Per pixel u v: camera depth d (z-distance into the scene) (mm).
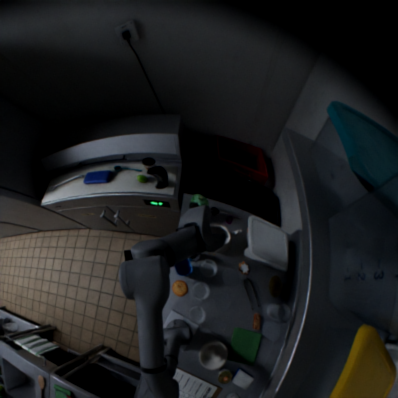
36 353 1253
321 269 91
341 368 86
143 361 267
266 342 569
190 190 897
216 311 650
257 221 382
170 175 533
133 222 1111
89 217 1141
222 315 642
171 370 394
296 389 151
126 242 1586
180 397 798
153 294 243
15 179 610
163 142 376
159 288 236
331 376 103
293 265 390
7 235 1978
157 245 267
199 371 737
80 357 1574
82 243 1777
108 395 1714
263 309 549
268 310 500
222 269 594
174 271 684
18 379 1689
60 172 741
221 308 637
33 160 597
